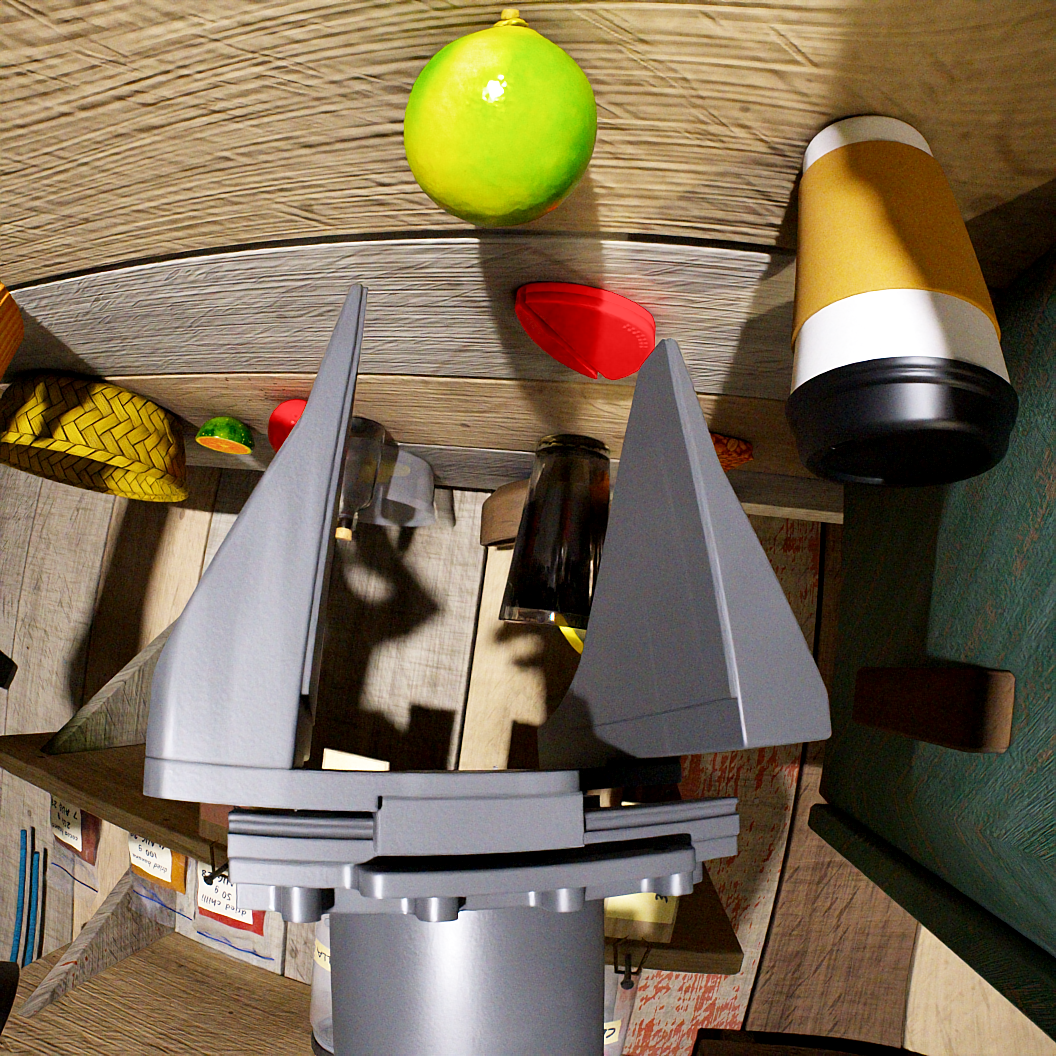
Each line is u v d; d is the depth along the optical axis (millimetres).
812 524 690
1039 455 179
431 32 147
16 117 177
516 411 455
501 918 93
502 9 136
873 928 579
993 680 181
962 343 115
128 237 264
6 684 174
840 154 143
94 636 845
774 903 623
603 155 192
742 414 394
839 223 139
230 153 205
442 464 630
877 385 124
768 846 629
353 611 774
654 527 121
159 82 164
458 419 490
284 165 213
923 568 277
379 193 228
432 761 721
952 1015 539
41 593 883
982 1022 533
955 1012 539
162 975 614
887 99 136
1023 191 153
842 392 132
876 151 135
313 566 84
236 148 202
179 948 691
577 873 79
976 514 226
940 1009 543
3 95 168
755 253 232
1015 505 194
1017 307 191
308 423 92
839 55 128
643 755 122
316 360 406
